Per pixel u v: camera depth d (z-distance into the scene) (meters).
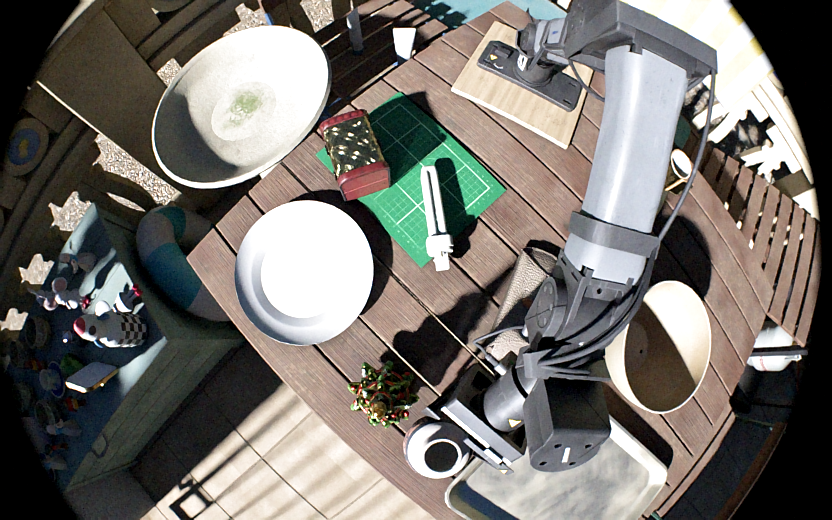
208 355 1.033
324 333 0.497
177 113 0.705
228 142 0.719
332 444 1.165
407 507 1.123
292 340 0.494
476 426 0.349
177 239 1.041
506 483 0.474
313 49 0.701
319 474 1.143
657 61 0.180
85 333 0.500
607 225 0.232
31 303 0.757
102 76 0.531
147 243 0.823
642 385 0.470
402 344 0.513
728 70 0.771
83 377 0.592
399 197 0.549
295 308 0.514
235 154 0.702
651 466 0.467
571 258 0.267
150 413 0.930
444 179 0.555
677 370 0.444
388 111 0.576
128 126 0.710
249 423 1.171
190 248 1.124
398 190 0.551
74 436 0.640
